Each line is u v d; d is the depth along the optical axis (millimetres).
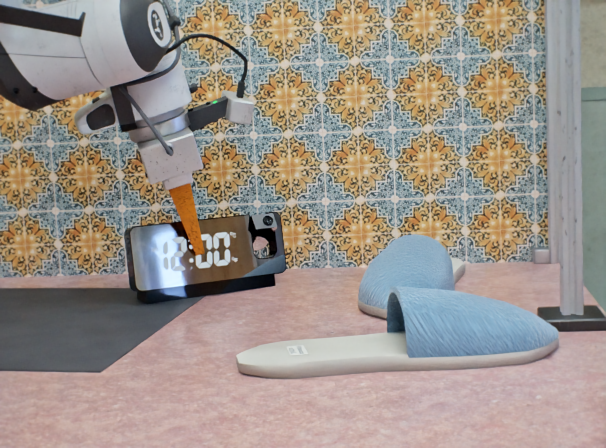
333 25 1435
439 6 1422
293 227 1476
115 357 1086
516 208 1451
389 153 1453
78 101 1473
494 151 1443
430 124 1444
